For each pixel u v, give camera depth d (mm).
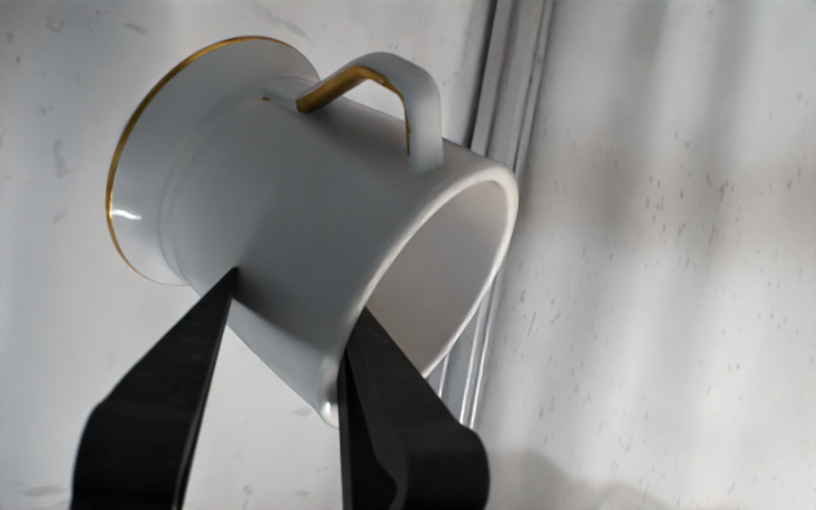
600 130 582
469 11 552
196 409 134
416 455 132
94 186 290
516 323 587
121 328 315
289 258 170
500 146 567
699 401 501
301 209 171
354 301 159
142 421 120
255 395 404
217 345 159
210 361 147
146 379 137
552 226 587
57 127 275
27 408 275
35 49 263
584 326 560
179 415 128
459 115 584
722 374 499
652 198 541
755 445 485
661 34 554
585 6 598
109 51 287
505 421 582
